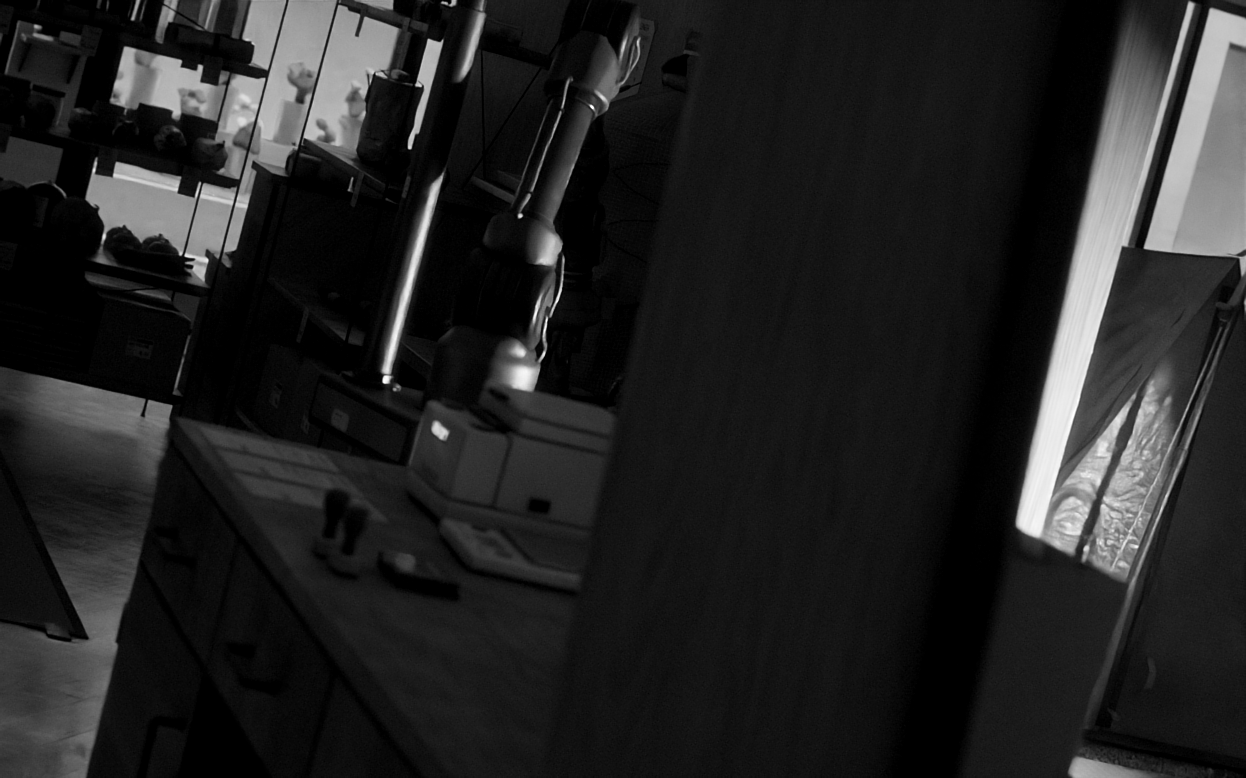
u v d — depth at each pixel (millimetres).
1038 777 2472
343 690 2720
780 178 2308
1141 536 5538
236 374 8753
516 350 4722
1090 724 5580
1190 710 5629
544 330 4763
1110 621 2463
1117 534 5526
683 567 2297
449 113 4817
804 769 2331
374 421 4703
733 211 2298
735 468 2306
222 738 3258
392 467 3759
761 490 2313
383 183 7574
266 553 3100
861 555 2338
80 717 5749
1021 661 2445
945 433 2354
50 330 8643
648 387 2284
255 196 8881
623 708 2287
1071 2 2363
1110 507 5512
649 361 2284
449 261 8245
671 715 2299
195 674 3287
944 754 2334
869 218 2330
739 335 2303
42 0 8759
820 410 2324
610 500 2279
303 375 7956
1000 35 2356
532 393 3596
